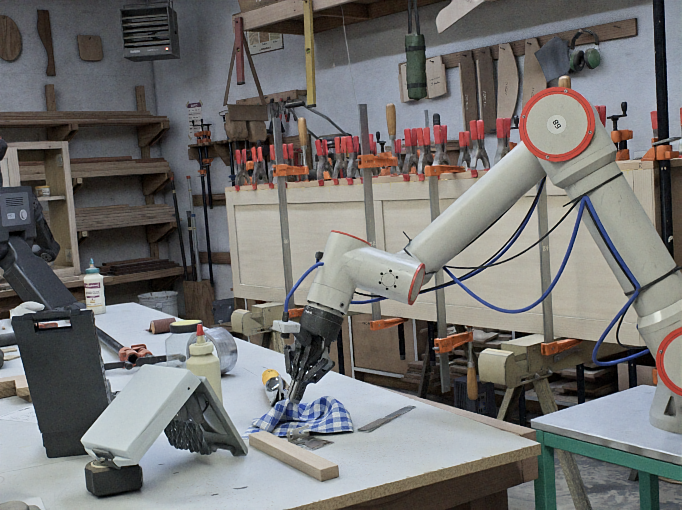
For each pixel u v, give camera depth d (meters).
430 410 1.687
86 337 1.435
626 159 2.955
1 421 1.833
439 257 1.670
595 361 1.536
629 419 1.626
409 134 2.858
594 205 1.421
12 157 4.835
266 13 5.426
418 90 4.473
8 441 1.679
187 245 7.493
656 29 2.154
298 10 5.207
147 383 1.395
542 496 1.665
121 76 7.384
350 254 1.617
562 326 2.459
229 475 1.396
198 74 7.096
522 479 1.573
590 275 2.375
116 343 2.465
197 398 1.391
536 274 2.517
